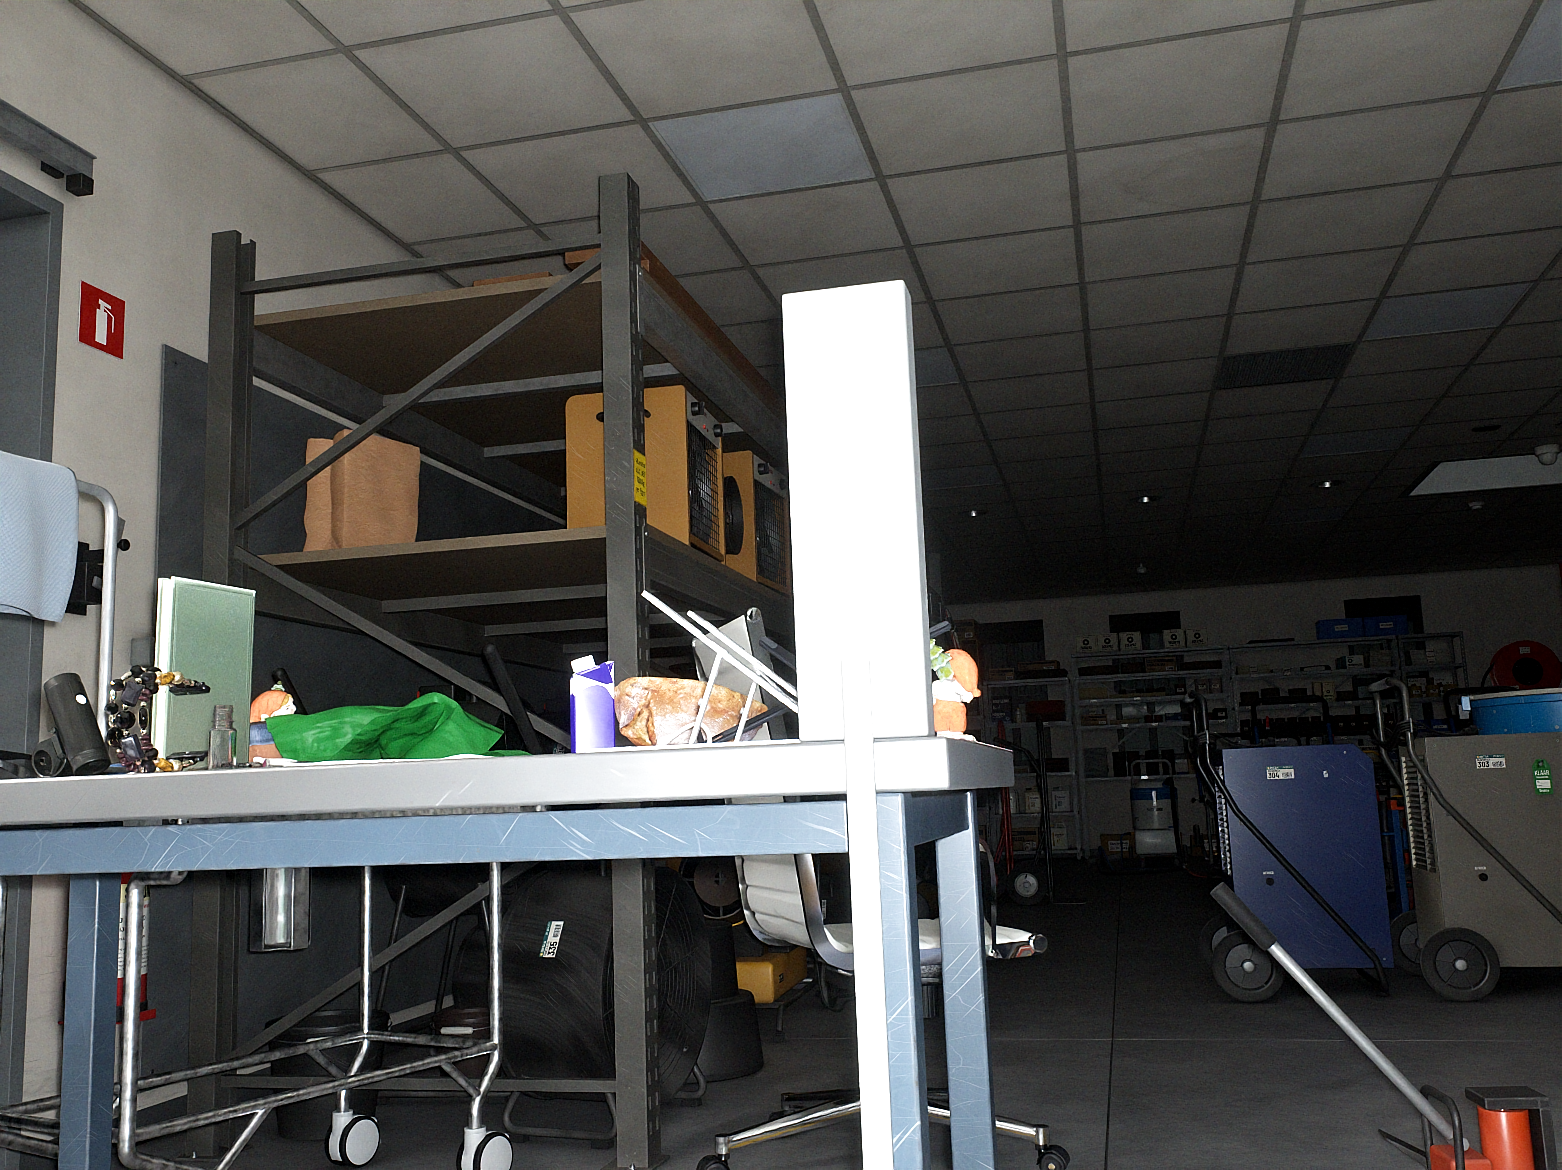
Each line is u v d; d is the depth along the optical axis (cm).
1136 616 1457.9
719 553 400.7
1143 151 436.1
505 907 379.0
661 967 356.2
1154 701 1435.0
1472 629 1375.2
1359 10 359.0
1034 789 1432.9
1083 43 370.5
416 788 113.1
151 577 347.1
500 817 114.7
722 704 156.8
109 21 343.2
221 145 388.7
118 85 348.6
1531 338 640.6
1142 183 459.0
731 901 441.1
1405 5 358.0
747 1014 388.4
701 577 359.4
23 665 306.0
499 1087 301.9
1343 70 389.4
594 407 378.8
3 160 309.5
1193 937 673.2
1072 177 451.9
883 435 108.4
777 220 477.1
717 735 142.7
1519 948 463.6
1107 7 353.4
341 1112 300.1
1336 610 1408.0
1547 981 495.3
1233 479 921.1
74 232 329.6
